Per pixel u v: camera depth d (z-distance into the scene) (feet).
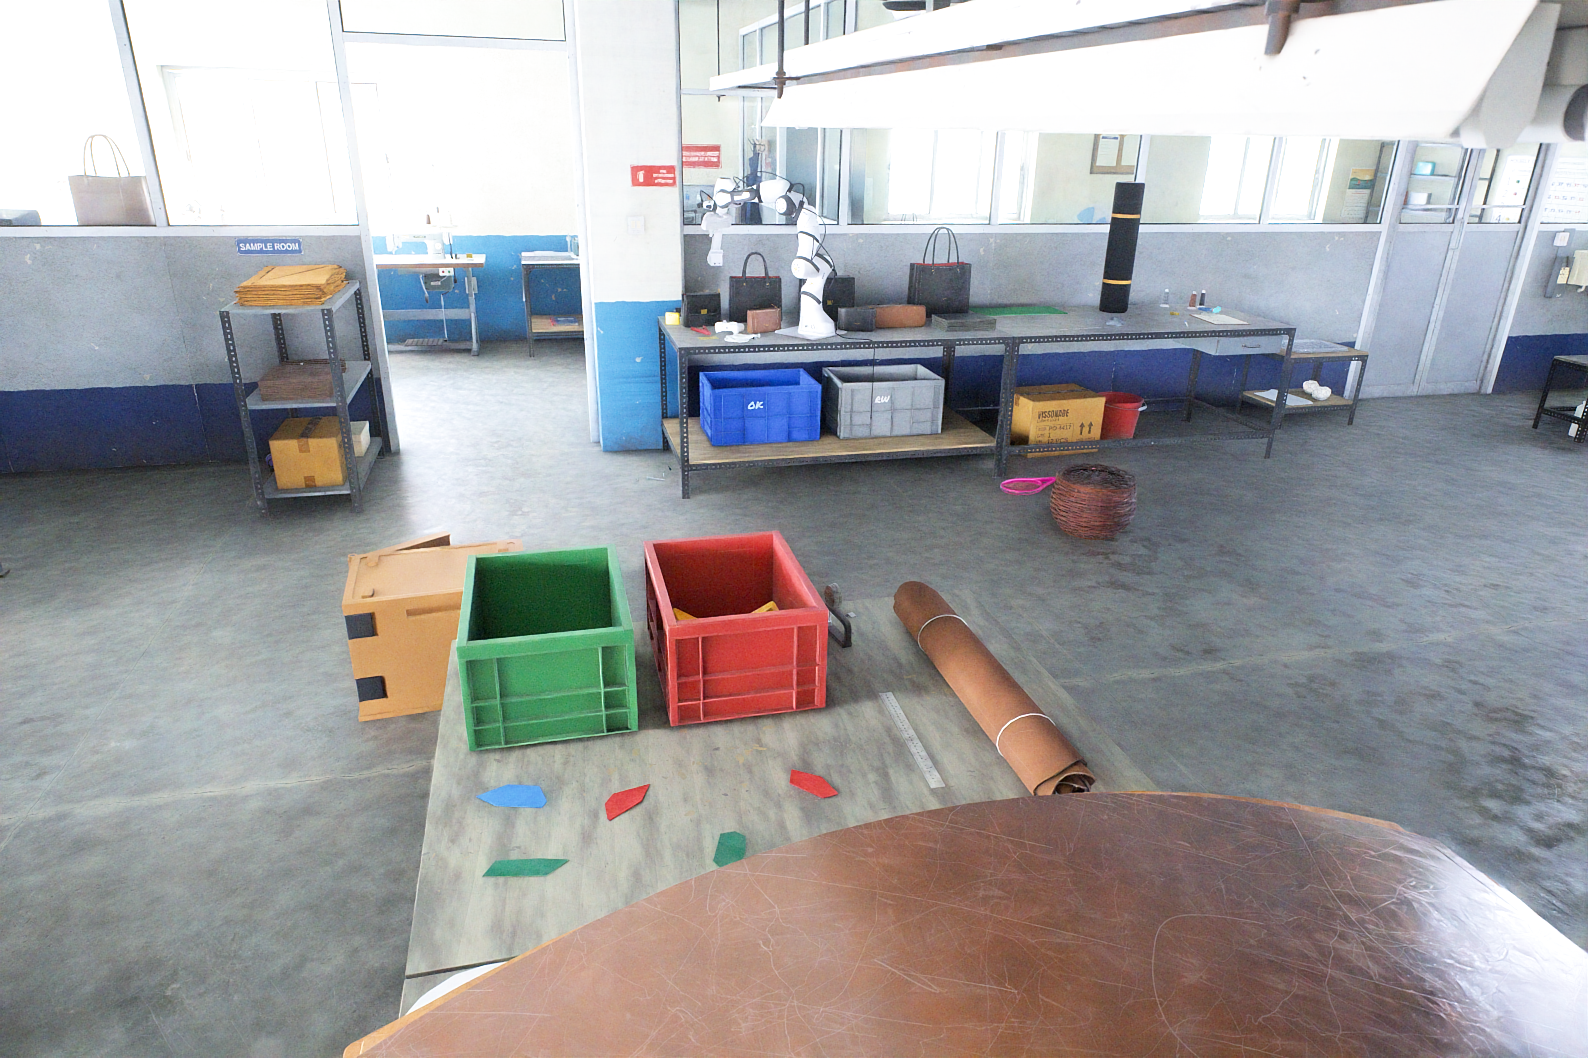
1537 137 1.585
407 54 25.692
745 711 6.209
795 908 3.018
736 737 6.012
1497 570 14.842
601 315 18.329
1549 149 23.065
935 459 19.277
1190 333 18.283
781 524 15.951
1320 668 11.978
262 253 17.131
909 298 18.877
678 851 5.058
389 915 7.947
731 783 5.590
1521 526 16.572
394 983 7.323
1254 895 3.152
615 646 5.811
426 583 10.536
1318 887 3.252
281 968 7.430
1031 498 17.335
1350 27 1.536
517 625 6.905
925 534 15.686
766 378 18.601
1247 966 2.844
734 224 19.063
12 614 12.552
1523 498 17.884
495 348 27.828
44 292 16.551
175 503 16.245
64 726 10.292
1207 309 20.292
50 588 13.258
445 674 10.625
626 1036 2.671
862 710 6.321
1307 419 22.614
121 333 17.059
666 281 18.397
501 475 17.869
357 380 16.647
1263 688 11.514
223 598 13.092
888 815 5.359
